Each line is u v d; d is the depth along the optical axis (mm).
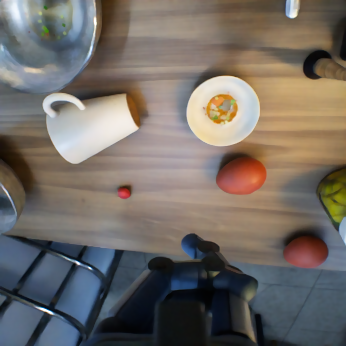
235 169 348
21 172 488
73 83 367
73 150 332
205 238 497
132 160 425
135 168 433
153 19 302
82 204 506
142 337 79
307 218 426
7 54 325
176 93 349
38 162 465
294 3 255
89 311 947
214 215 459
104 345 75
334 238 440
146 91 355
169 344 56
